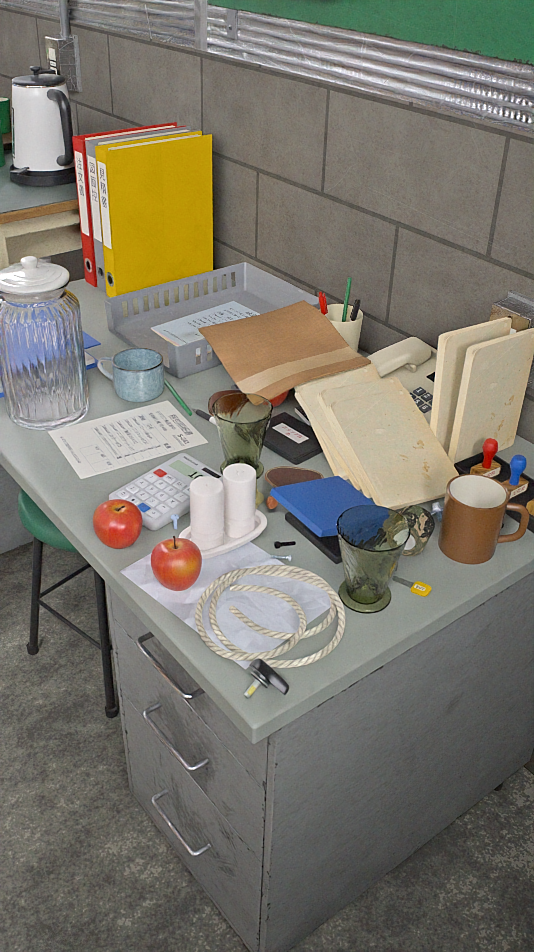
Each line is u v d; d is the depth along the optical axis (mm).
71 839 1578
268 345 1495
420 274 1507
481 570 1138
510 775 1620
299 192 1691
